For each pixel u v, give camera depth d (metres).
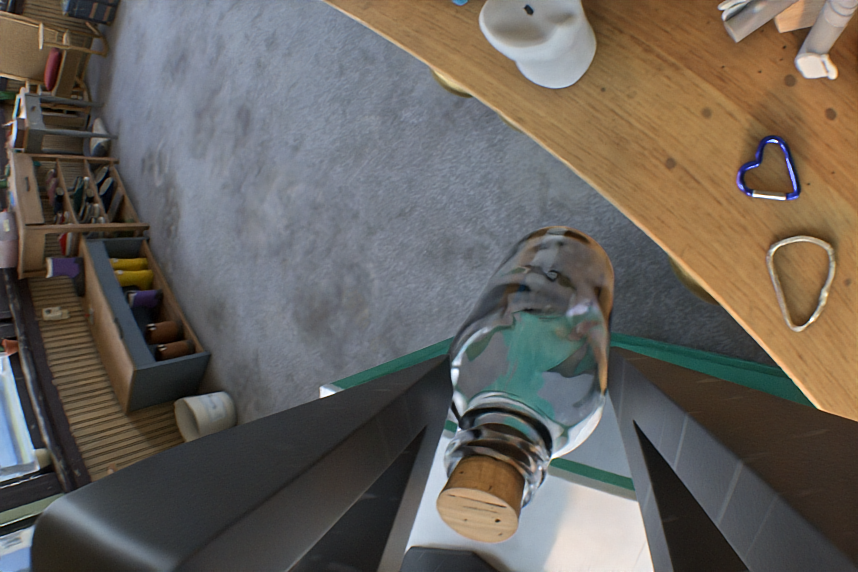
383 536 0.064
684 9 0.269
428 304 1.442
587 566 0.361
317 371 1.760
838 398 0.233
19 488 1.358
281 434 0.053
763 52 0.242
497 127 1.255
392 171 1.472
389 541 0.064
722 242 0.278
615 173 0.317
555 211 1.188
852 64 0.205
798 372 0.251
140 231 2.529
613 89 0.309
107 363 2.045
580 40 0.281
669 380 0.060
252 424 0.056
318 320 1.727
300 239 1.744
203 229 2.159
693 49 0.271
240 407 2.115
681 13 0.270
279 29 1.737
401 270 1.488
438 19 0.385
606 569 0.350
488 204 1.296
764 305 0.264
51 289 2.185
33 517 1.312
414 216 1.441
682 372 0.062
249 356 2.017
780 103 0.241
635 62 0.297
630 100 0.304
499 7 0.280
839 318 0.232
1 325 1.798
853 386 0.227
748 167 0.257
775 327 0.260
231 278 2.042
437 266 1.411
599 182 0.325
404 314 1.497
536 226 1.223
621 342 0.917
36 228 1.925
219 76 2.009
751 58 0.248
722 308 0.964
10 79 2.910
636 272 1.082
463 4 0.369
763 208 0.259
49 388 1.766
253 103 1.860
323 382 1.747
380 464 0.062
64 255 2.242
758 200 0.260
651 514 0.060
